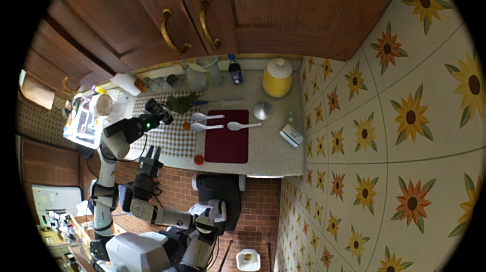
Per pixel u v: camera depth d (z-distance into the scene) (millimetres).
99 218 255
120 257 189
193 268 273
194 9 173
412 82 115
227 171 718
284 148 729
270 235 1392
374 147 219
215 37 244
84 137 844
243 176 1418
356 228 219
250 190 1538
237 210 1337
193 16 187
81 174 1674
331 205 368
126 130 364
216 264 1304
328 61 422
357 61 262
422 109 101
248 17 203
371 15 136
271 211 1466
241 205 1502
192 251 335
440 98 64
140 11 148
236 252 1350
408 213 98
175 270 239
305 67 693
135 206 326
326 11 167
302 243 544
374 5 115
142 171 416
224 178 1401
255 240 1385
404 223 98
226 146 745
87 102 927
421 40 73
